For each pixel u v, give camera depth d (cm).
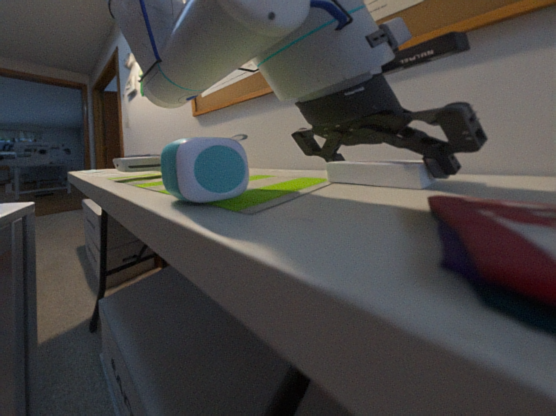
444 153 16.8
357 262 6.2
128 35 24.8
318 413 28.0
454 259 5.3
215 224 10.1
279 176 29.8
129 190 22.4
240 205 13.4
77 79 228.5
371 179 19.2
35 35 159.3
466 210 8.0
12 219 18.7
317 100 19.7
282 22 12.7
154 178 34.0
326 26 15.8
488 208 8.1
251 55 16.3
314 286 5.3
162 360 36.3
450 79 26.2
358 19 15.3
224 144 14.1
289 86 20.1
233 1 11.8
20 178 349.4
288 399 33.5
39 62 202.3
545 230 5.9
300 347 5.6
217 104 60.5
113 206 21.3
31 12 134.9
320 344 5.2
